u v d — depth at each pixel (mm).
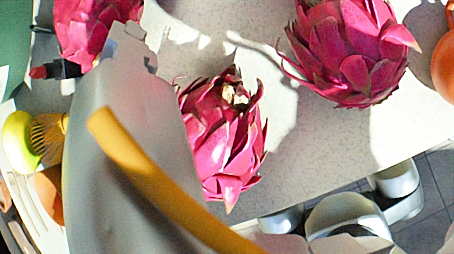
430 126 324
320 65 204
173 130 56
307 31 208
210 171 163
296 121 269
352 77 195
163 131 52
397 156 309
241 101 203
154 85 64
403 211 465
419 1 316
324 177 279
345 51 202
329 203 423
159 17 213
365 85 196
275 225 390
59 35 103
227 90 197
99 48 132
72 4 108
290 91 267
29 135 92
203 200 51
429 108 323
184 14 224
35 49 128
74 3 109
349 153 290
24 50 108
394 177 474
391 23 229
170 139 53
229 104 197
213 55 237
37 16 129
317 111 277
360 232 370
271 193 257
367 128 297
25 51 111
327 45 198
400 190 470
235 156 179
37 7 128
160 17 213
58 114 133
